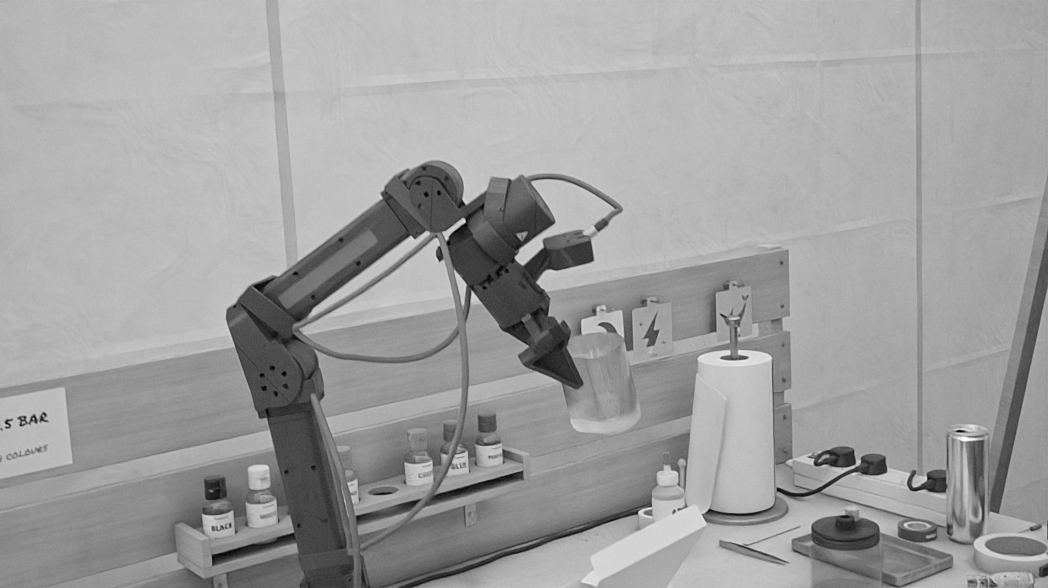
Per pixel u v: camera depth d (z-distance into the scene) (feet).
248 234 6.221
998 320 9.868
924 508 6.475
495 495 6.013
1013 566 5.745
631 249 7.642
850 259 8.795
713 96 7.914
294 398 4.623
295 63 6.278
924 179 9.182
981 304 9.721
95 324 5.828
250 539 5.303
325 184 6.432
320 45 6.346
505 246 4.520
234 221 6.173
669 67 7.683
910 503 6.533
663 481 6.174
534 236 4.559
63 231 5.705
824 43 8.446
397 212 4.552
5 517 4.977
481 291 4.603
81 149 5.719
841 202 8.688
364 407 5.860
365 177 6.560
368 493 5.828
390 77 6.591
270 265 6.302
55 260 5.697
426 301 6.844
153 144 5.908
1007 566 5.757
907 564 5.952
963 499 6.128
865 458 6.784
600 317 6.561
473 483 5.933
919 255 9.229
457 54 6.813
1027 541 5.990
